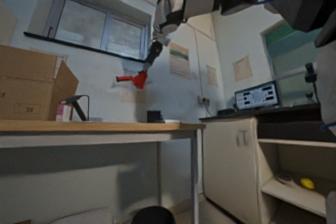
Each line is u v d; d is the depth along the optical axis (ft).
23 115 0.907
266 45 3.414
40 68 1.005
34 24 1.981
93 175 2.085
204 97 3.954
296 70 2.707
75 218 1.298
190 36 4.312
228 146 2.710
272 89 2.825
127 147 2.519
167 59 3.495
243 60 4.024
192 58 4.125
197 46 4.361
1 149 1.485
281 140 1.773
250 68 3.780
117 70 2.653
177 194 2.967
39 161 1.701
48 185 1.708
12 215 1.429
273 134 1.876
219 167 2.894
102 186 2.129
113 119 2.458
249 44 3.800
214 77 4.662
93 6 2.916
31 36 1.835
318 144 1.368
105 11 3.083
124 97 2.654
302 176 2.264
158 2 1.256
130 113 2.675
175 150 3.148
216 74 4.791
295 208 2.334
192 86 3.868
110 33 3.162
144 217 1.940
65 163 1.886
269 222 2.055
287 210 2.307
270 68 3.294
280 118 2.865
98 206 2.028
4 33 1.571
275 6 0.900
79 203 1.885
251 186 2.104
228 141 2.724
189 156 3.366
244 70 3.990
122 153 2.442
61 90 1.238
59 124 0.746
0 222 1.355
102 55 2.512
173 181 2.969
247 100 3.479
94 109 2.285
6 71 0.876
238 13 4.169
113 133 1.018
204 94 4.132
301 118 2.460
